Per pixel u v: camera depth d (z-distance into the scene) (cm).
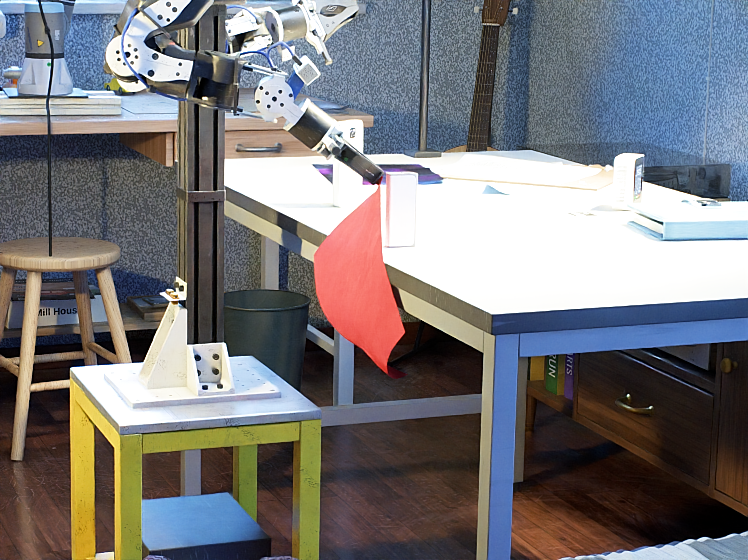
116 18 487.3
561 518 384.1
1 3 469.9
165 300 489.6
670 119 459.2
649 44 467.0
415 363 513.2
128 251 500.5
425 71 374.2
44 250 424.8
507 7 505.2
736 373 350.2
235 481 320.2
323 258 283.5
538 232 290.6
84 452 307.7
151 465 414.1
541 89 525.0
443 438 440.6
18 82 427.5
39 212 489.5
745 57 426.6
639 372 385.0
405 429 447.5
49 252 416.4
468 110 529.1
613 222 301.7
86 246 430.7
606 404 399.2
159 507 306.7
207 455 422.6
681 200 303.3
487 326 232.1
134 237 500.4
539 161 374.2
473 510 388.0
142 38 264.3
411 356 518.8
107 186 495.0
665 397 375.5
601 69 491.3
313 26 311.6
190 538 292.0
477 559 241.0
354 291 271.7
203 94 266.7
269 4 495.7
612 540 371.3
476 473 413.7
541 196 327.4
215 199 288.6
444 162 369.5
